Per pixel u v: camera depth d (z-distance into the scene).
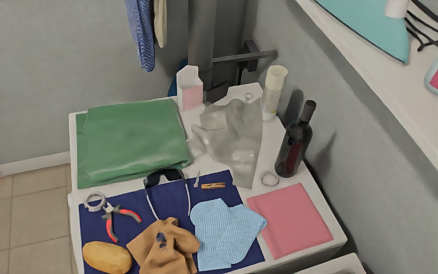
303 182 1.043
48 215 1.909
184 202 0.967
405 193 0.888
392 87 0.527
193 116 1.189
